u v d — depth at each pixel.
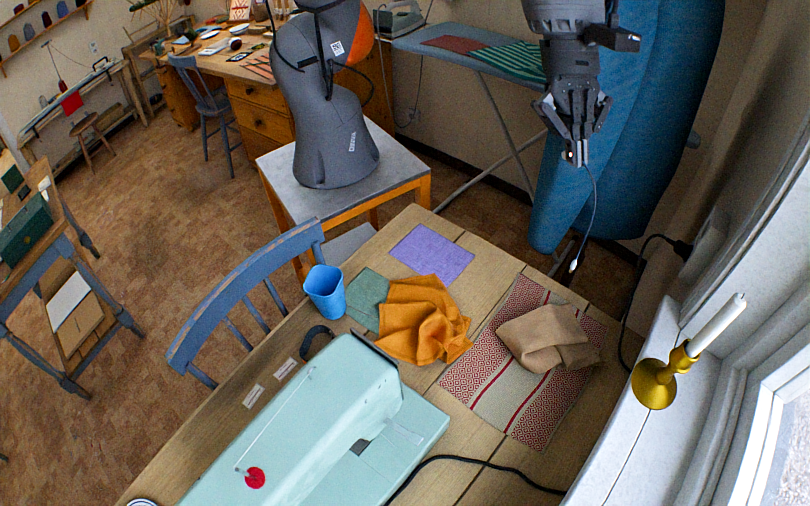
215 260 1.799
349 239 1.436
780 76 0.413
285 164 1.045
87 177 2.340
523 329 0.706
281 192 0.978
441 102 1.880
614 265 1.804
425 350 0.721
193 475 0.582
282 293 1.694
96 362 1.460
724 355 0.528
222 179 2.150
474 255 0.856
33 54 1.454
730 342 0.505
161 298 1.673
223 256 1.812
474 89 1.701
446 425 0.615
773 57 0.476
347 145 0.921
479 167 2.053
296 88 0.760
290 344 0.736
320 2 0.568
